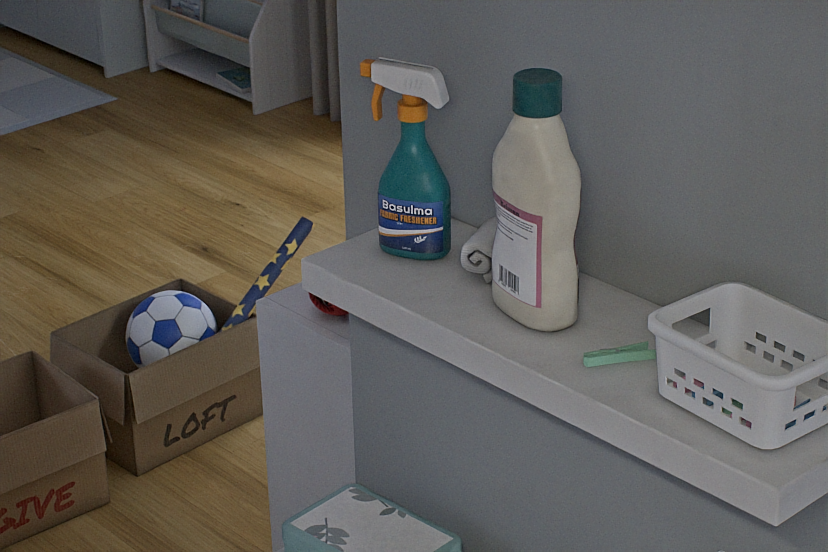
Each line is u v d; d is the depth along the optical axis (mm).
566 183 1749
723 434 1643
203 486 3991
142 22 6406
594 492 2061
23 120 6004
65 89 6263
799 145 1673
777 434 1604
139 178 5562
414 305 1885
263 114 6033
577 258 1952
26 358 4011
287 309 2610
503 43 1928
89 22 6336
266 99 6038
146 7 6316
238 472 4040
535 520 2161
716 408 1640
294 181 5518
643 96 1800
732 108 1719
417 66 1903
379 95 1928
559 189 1747
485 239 1913
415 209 1950
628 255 1892
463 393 2185
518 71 1760
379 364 2298
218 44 6116
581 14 1827
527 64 1911
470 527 2266
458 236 2036
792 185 1695
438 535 2216
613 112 1839
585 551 2109
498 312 1867
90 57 6418
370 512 2264
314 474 2674
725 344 1754
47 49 6673
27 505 3790
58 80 6346
